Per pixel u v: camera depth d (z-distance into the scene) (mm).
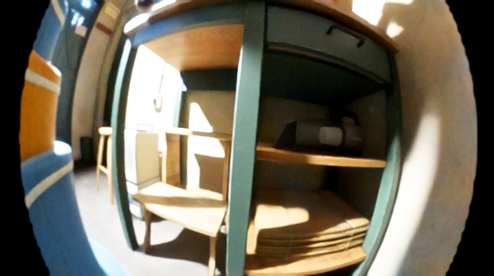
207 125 782
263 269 278
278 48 297
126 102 340
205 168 787
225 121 772
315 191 625
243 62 260
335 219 356
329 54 249
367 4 294
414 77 157
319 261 282
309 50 260
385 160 266
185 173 801
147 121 829
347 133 352
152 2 263
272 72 406
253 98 259
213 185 785
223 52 533
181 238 530
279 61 332
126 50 298
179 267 362
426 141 126
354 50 238
